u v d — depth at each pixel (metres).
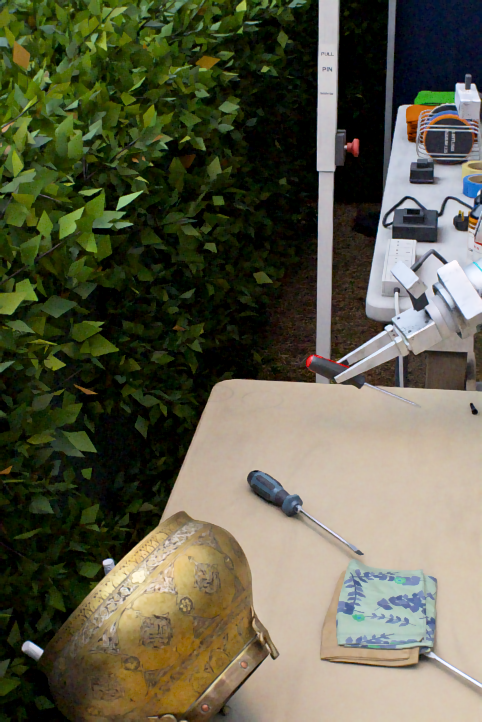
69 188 1.687
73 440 1.895
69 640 1.380
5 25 2.272
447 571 1.790
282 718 1.514
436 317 2.095
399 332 2.134
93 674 1.359
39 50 2.321
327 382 2.605
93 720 1.398
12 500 1.843
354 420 2.211
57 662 1.394
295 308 4.751
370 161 5.791
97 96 2.160
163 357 2.530
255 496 1.981
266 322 4.629
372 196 5.862
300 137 5.026
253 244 4.063
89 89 2.216
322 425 2.195
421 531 1.886
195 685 1.385
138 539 2.706
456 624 1.679
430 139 3.624
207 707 1.391
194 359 3.100
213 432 2.175
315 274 5.070
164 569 1.374
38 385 1.849
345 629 1.647
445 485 2.007
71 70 1.865
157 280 3.017
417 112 3.922
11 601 1.856
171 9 2.851
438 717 1.514
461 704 1.535
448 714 1.518
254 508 1.948
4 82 2.134
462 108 1.736
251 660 1.417
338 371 2.118
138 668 1.352
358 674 1.587
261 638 1.434
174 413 3.273
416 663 1.606
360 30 5.506
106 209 2.379
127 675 1.354
